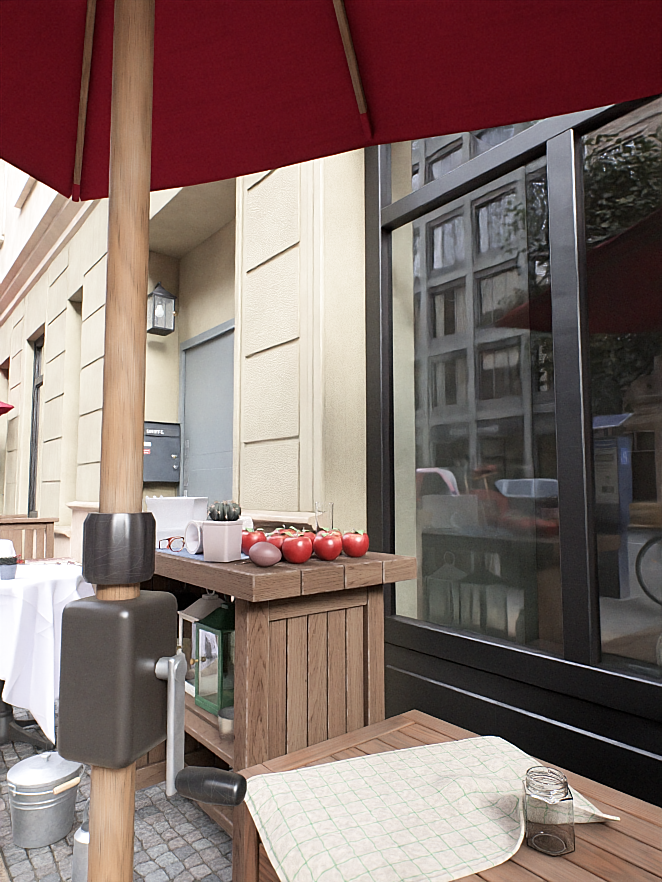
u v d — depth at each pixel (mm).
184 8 1259
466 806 971
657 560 2804
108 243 508
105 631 456
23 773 1793
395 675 2027
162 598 503
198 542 1583
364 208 2287
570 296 1586
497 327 3212
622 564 2933
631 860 838
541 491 3306
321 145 1491
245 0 1229
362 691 1545
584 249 1608
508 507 3169
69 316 5025
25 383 6330
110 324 498
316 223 2160
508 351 3265
